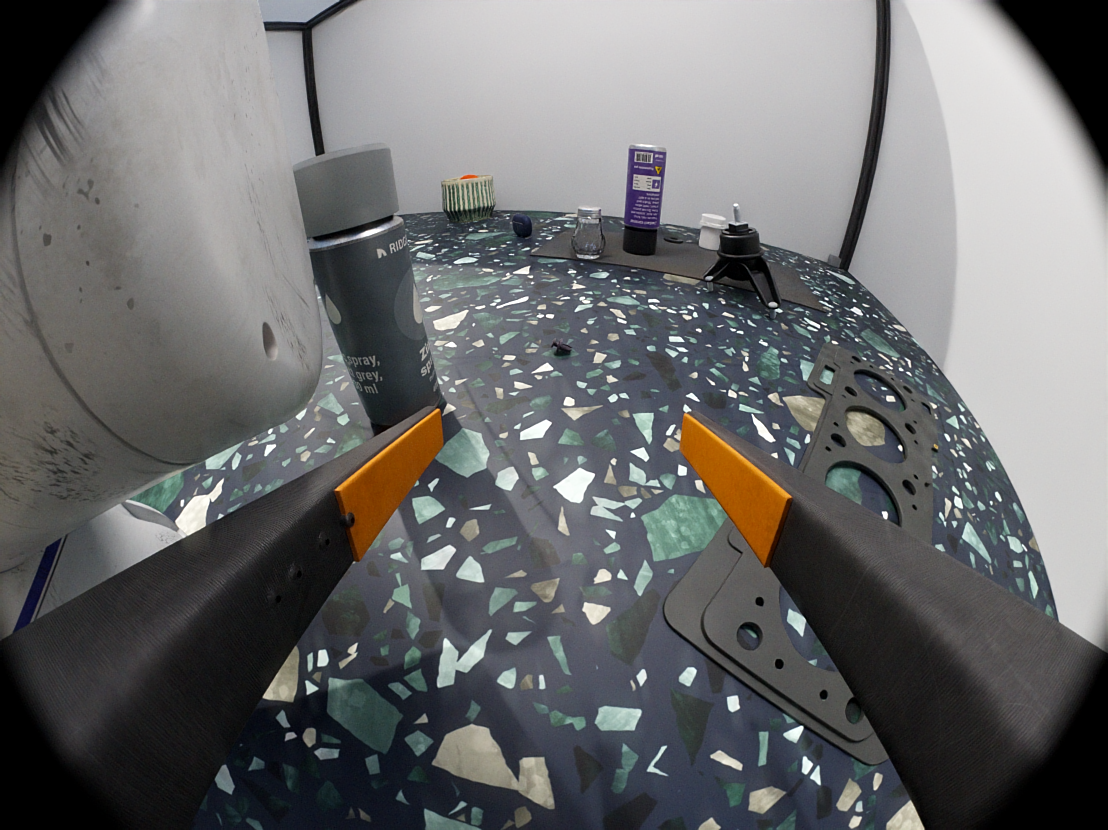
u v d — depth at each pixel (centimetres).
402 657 14.0
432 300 44.7
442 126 84.3
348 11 55.5
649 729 11.5
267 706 10.5
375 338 20.4
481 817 8.4
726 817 7.6
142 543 10.8
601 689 13.2
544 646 14.8
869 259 58.5
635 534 19.5
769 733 10.3
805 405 28.0
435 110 80.8
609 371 31.6
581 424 26.4
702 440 8.3
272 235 6.9
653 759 10.4
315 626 14.5
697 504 20.8
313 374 8.8
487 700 12.7
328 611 15.3
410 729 11.3
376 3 53.8
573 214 91.1
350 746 10.1
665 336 36.6
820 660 12.5
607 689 13.1
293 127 82.1
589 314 40.3
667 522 20.0
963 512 17.0
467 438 25.4
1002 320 20.4
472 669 13.8
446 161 92.4
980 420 24.9
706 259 59.7
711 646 14.0
